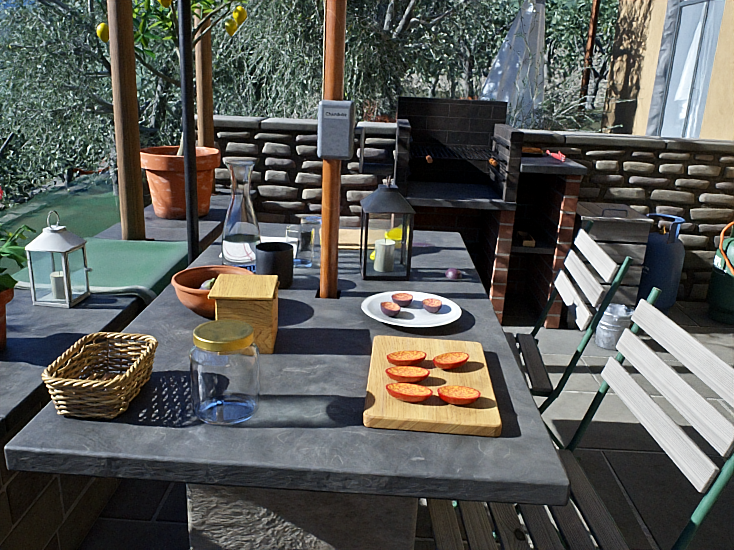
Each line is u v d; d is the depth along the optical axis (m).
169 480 0.835
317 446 0.866
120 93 2.326
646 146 3.573
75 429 0.879
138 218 2.489
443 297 1.469
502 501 0.823
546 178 3.456
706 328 3.423
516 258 3.778
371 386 0.995
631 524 1.868
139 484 1.955
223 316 1.113
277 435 0.887
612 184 3.663
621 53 6.135
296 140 3.656
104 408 0.890
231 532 1.102
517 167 3.070
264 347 1.135
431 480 0.817
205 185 2.963
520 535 1.111
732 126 4.096
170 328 1.231
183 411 0.938
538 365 1.781
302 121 3.717
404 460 0.842
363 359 1.134
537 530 1.126
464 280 1.597
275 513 1.085
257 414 0.939
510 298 3.772
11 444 0.837
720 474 0.954
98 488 1.793
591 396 2.628
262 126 3.634
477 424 0.900
